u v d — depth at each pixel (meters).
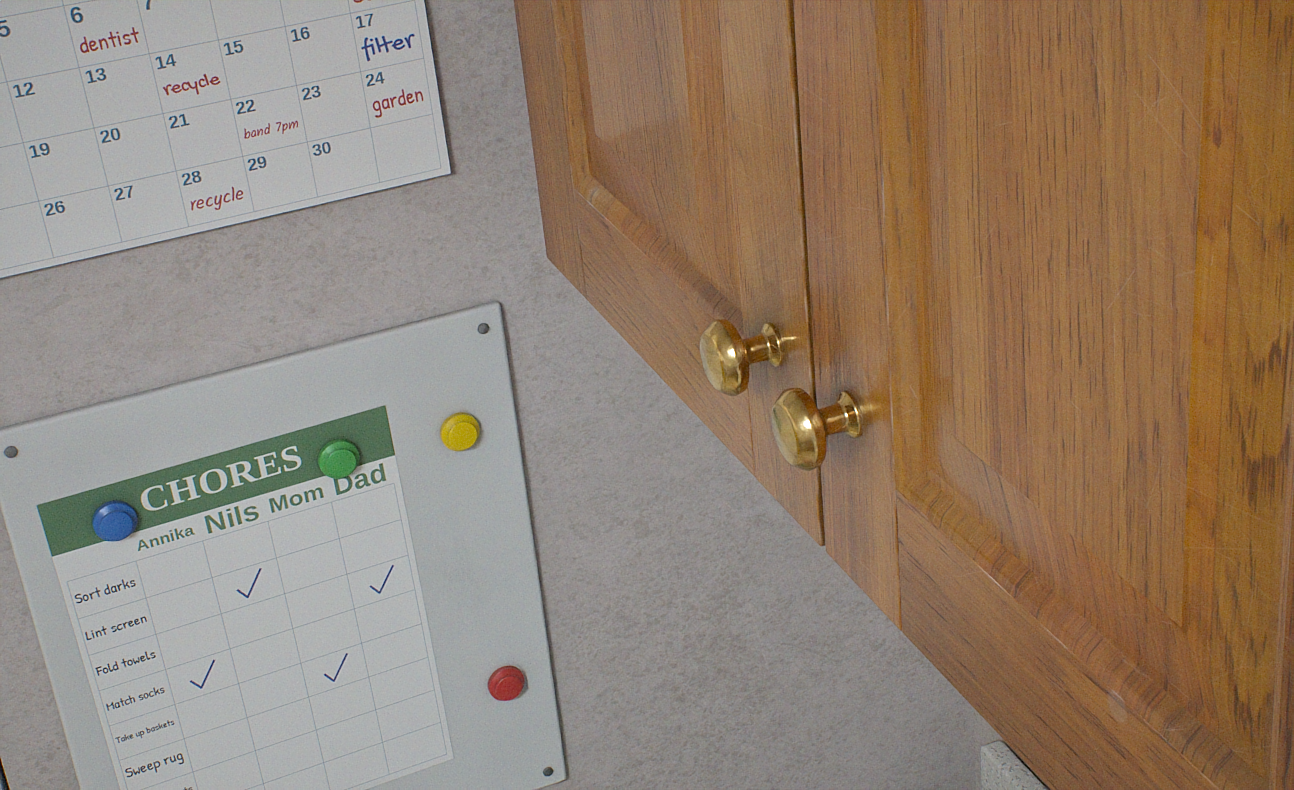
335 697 1.310
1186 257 0.555
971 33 0.636
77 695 1.237
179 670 1.257
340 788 1.341
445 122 1.184
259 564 1.248
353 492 1.253
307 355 1.203
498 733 1.374
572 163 1.089
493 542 1.309
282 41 1.119
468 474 1.280
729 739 1.469
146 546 1.213
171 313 1.167
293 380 1.206
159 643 1.243
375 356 1.220
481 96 1.186
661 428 1.333
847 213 0.758
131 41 1.088
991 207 0.652
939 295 0.712
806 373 0.840
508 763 1.388
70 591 1.206
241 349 1.193
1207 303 0.553
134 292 1.153
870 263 0.750
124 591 1.219
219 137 1.127
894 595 0.812
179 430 1.190
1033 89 0.609
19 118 1.082
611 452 1.326
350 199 1.181
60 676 1.227
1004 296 0.660
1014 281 0.651
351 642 1.297
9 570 1.194
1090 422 0.628
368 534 1.269
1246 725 0.599
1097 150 0.583
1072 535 0.658
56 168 1.100
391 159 1.172
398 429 1.247
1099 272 0.600
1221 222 0.538
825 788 1.527
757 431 0.916
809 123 0.771
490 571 1.317
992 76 0.630
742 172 0.850
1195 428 0.574
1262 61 0.508
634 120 0.971
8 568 1.193
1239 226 0.533
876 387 0.775
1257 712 0.593
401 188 1.190
